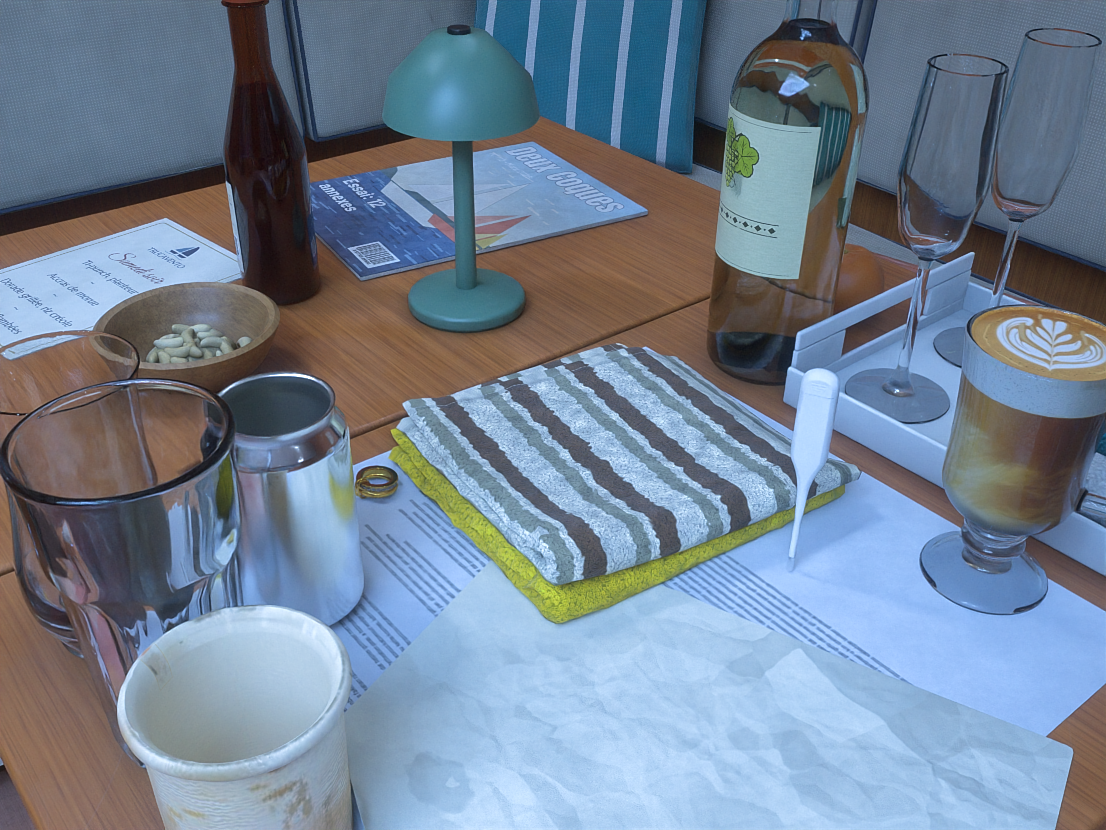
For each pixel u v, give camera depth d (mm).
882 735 512
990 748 507
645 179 1092
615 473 627
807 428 555
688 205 1038
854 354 781
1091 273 1592
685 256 945
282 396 552
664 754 501
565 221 991
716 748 505
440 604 582
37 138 1558
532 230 973
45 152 1572
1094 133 1423
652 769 494
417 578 599
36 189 1585
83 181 1621
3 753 499
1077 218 1469
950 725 518
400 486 667
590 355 745
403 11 1844
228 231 974
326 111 1822
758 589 595
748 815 475
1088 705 530
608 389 702
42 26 1516
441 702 525
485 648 555
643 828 469
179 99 1660
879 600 589
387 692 530
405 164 1117
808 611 581
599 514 587
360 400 747
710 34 1871
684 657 552
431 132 736
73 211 1739
